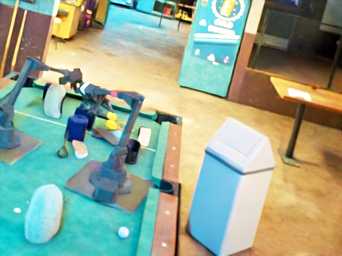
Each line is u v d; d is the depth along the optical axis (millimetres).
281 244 3729
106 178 2314
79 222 2037
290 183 4894
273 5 9721
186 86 7465
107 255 1867
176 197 2349
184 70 7446
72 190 2270
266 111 7288
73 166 2508
